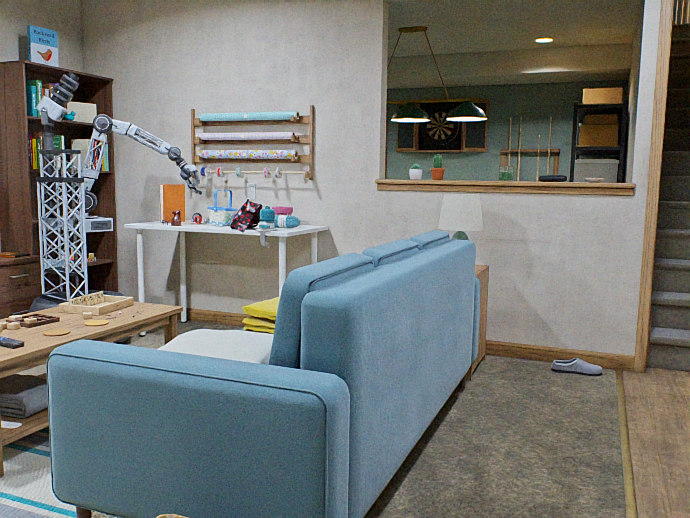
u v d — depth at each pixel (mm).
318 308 1590
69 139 4798
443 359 2541
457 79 7091
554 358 3810
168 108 4654
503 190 3813
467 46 6481
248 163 4456
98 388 1695
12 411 2460
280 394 1497
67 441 1762
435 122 7694
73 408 1740
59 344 2429
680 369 3693
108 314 2946
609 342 3695
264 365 1624
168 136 4681
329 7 4106
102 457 1723
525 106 7344
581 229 3684
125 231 4928
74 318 2854
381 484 1858
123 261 4968
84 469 1748
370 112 4082
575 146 5895
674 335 3739
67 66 4765
